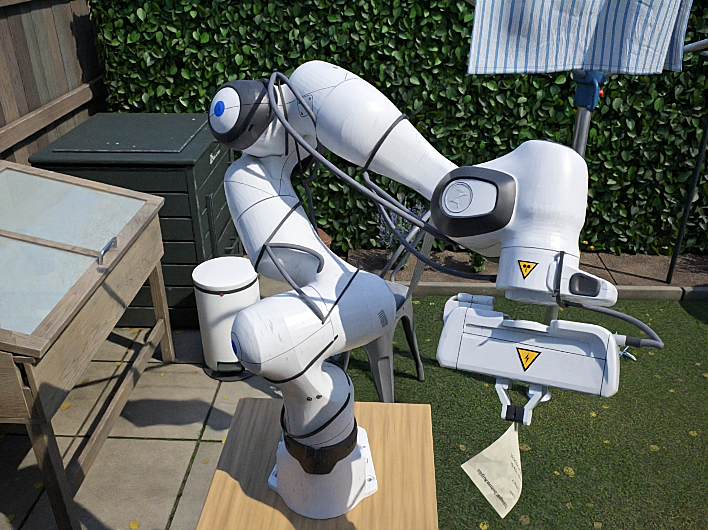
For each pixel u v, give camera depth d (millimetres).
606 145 3318
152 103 3372
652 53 1222
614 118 3300
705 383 2608
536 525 2006
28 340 1602
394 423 1246
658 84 3194
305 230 972
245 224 981
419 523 1037
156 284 2594
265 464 1154
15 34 2744
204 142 2787
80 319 1866
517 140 3355
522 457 2256
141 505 2088
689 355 2785
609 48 1234
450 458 2260
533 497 2099
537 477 2175
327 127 894
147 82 3309
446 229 774
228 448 1190
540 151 729
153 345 2557
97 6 3127
